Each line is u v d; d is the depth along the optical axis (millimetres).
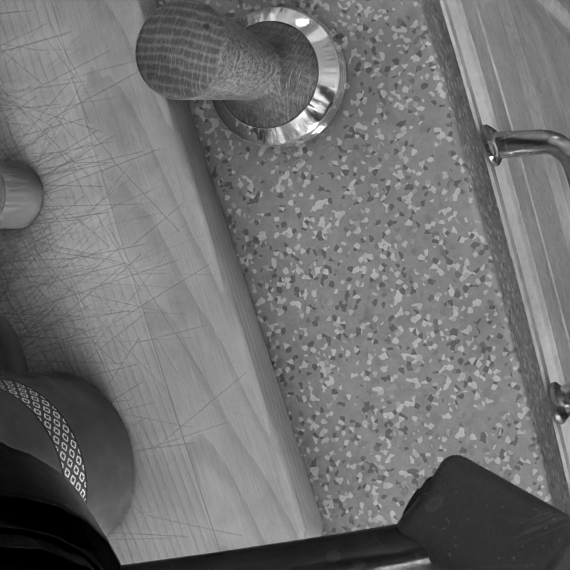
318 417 503
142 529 513
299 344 506
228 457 495
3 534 160
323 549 189
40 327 529
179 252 501
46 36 524
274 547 190
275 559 188
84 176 518
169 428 506
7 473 167
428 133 481
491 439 475
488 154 579
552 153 572
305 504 493
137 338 510
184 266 500
